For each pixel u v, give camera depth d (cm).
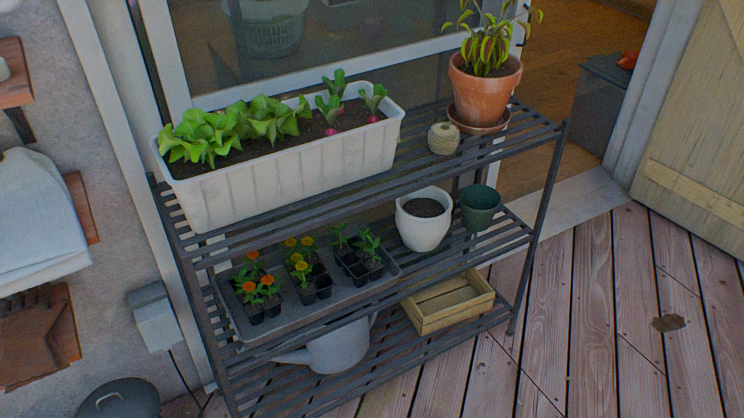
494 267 223.0
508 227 167.2
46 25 100.3
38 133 110.3
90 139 116.2
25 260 95.3
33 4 97.5
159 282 146.6
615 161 265.7
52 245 97.6
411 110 148.9
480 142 136.3
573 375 185.2
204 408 176.7
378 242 144.4
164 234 138.1
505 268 222.7
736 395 180.1
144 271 143.1
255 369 171.4
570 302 212.7
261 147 112.6
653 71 229.4
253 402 177.0
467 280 198.5
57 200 107.9
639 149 247.9
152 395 143.8
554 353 191.8
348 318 140.9
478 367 187.3
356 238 156.0
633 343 195.2
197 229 108.9
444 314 178.1
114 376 159.5
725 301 210.1
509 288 214.5
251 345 132.0
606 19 422.9
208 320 114.1
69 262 99.2
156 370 166.9
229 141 103.1
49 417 156.0
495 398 178.6
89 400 141.0
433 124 131.9
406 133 139.3
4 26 97.3
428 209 155.6
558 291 213.5
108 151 119.6
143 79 116.7
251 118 113.3
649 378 184.5
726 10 192.2
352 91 128.3
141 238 136.8
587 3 448.7
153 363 164.5
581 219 245.1
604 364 188.5
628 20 421.3
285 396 164.5
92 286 137.7
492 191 165.4
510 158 281.7
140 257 140.0
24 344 114.2
